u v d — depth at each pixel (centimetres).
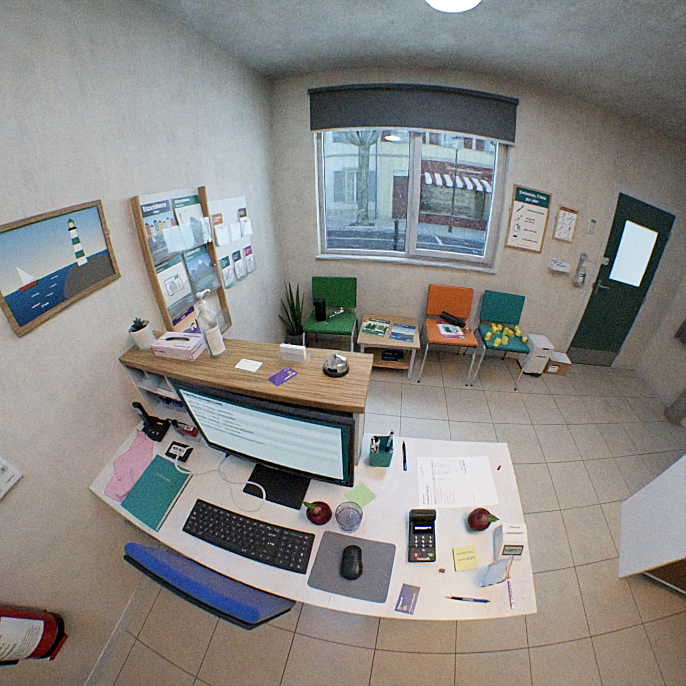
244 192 163.7
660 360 176.7
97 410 73.8
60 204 48.0
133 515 60.1
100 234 67.4
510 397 206.6
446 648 62.8
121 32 37.9
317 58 119.8
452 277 225.8
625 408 171.1
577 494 117.5
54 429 53.3
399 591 49.2
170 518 62.9
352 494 76.4
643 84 56.4
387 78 138.5
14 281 38.2
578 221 163.2
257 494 74.8
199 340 87.4
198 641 61.3
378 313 262.7
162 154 85.7
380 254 235.6
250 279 194.9
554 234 176.2
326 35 91.3
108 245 71.8
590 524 97.0
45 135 34.3
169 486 71.4
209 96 98.2
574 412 180.6
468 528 63.2
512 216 180.6
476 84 125.8
